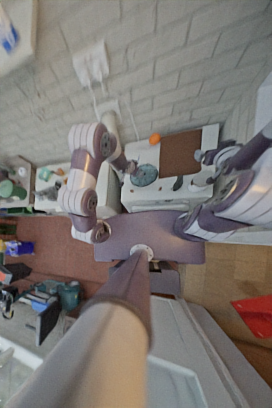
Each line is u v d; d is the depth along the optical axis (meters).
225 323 1.416
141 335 0.069
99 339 0.054
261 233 0.473
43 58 0.552
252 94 0.577
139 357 0.056
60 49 0.523
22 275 2.356
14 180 1.455
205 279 1.486
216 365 0.739
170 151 0.869
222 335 1.036
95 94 0.682
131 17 0.438
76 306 1.770
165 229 0.481
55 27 0.468
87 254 2.073
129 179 0.993
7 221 2.495
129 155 0.994
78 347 0.050
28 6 0.400
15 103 0.753
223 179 0.754
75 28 0.468
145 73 0.585
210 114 0.757
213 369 0.675
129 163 0.516
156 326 0.998
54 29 0.472
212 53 0.512
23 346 1.445
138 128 0.880
